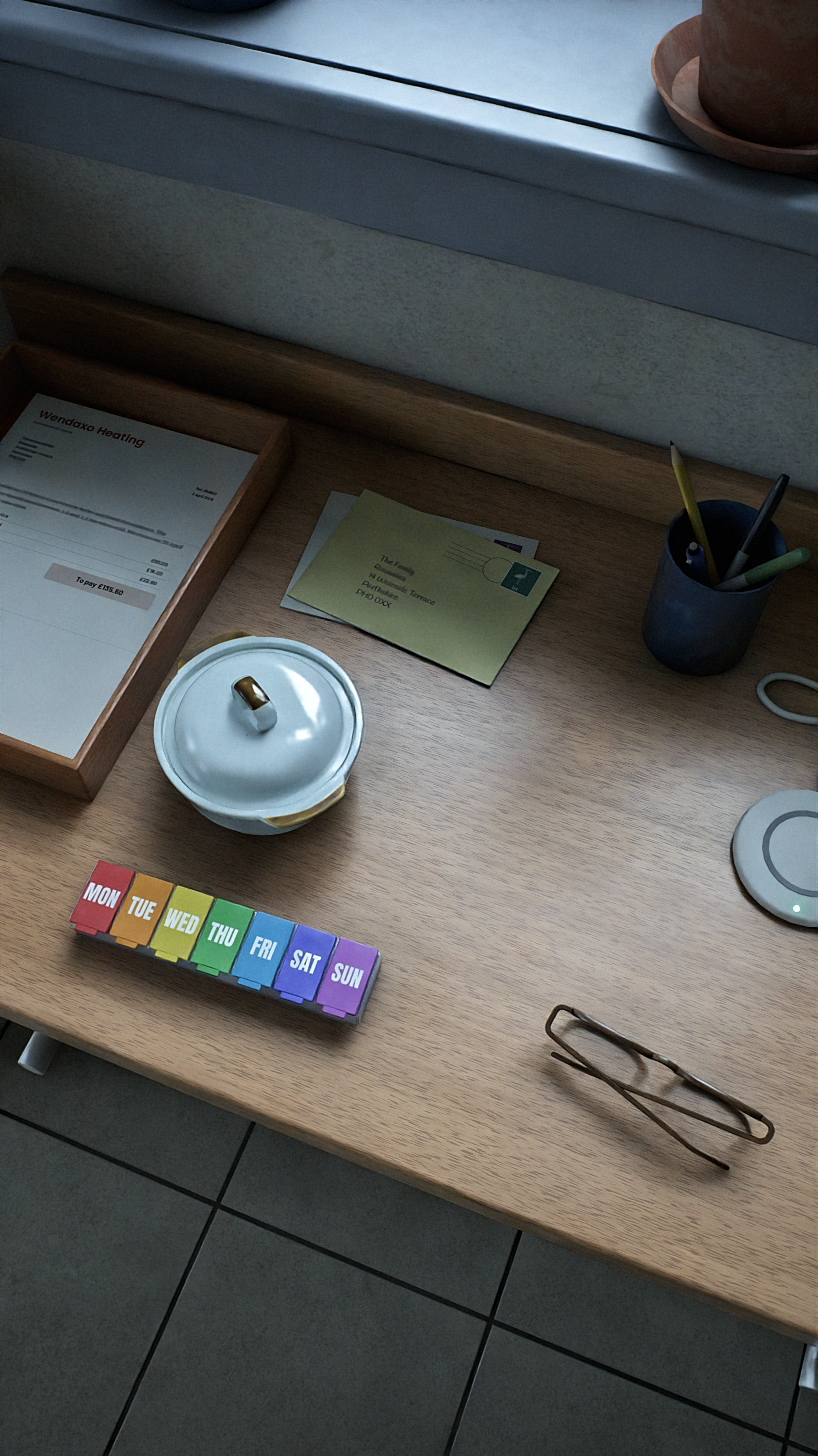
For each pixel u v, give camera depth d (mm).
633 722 808
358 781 784
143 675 786
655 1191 655
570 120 676
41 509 892
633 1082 686
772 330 723
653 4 736
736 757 795
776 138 649
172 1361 1281
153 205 845
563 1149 666
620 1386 1272
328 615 849
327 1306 1310
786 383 771
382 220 764
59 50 723
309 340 898
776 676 823
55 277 943
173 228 856
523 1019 704
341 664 830
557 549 883
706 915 738
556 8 733
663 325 769
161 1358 1282
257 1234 1348
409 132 683
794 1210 650
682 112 642
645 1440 1245
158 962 720
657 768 790
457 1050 694
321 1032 699
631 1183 657
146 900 713
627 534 891
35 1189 1370
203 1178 1378
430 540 882
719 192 645
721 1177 659
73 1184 1373
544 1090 683
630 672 829
